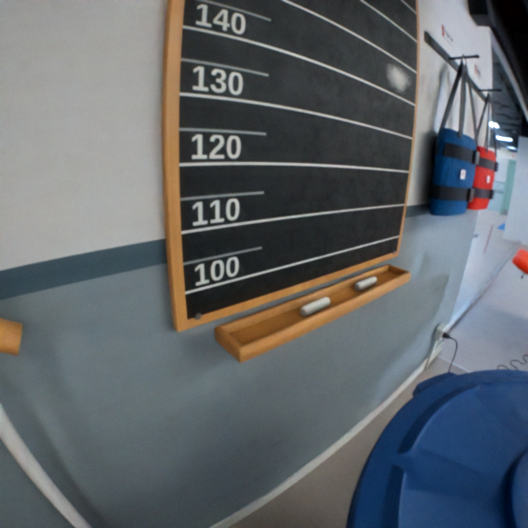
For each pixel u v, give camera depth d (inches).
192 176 16.57
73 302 14.93
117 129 13.69
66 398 15.94
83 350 16.02
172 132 14.96
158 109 14.65
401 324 47.14
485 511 9.34
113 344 17.23
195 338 21.22
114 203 14.91
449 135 31.47
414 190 35.88
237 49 15.36
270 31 16.14
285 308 24.65
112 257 15.73
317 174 22.82
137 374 18.95
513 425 14.23
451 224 49.86
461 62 31.41
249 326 22.51
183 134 15.37
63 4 9.14
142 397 19.73
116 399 18.38
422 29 27.60
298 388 32.49
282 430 33.67
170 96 14.16
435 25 29.31
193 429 24.03
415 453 13.70
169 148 15.18
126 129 13.99
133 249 16.40
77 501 18.06
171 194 16.14
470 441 13.85
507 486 10.25
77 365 15.98
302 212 23.07
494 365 68.28
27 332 13.52
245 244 20.57
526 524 7.04
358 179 26.34
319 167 22.72
